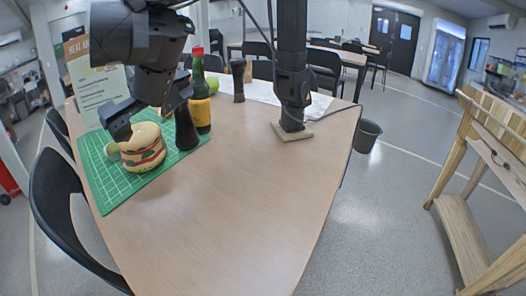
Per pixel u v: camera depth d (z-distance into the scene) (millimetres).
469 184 866
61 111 2890
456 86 4259
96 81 434
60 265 642
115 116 200
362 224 1065
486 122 511
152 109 607
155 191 312
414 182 1330
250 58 4469
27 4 1554
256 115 560
